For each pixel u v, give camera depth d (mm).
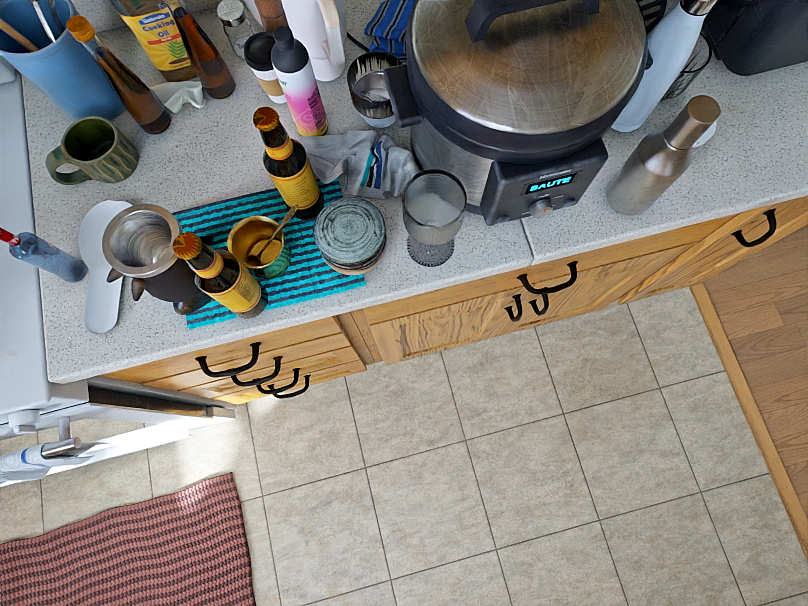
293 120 888
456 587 1526
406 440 1635
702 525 1566
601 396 1667
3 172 875
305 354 1121
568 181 694
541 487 1596
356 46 926
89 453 1410
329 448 1630
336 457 1623
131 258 679
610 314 1736
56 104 841
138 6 836
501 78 596
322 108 827
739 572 1533
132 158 848
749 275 1769
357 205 746
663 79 741
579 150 656
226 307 799
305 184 739
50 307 805
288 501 1590
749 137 874
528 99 594
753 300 1746
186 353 873
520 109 595
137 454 1630
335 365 1359
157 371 936
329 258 729
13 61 744
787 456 1616
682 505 1581
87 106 842
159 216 669
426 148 743
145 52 853
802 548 1547
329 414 1657
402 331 1192
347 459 1621
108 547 1556
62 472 1618
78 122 812
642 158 720
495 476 1605
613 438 1633
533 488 1596
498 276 919
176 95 885
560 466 1612
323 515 1579
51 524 1579
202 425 1539
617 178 800
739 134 875
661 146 694
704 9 641
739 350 1702
